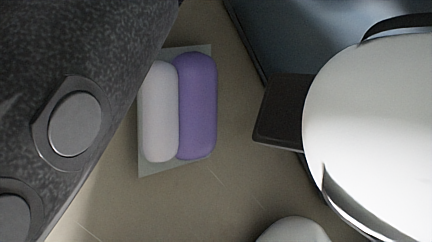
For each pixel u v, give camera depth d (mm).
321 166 135
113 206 224
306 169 310
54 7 113
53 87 109
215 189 266
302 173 316
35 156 106
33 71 108
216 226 270
